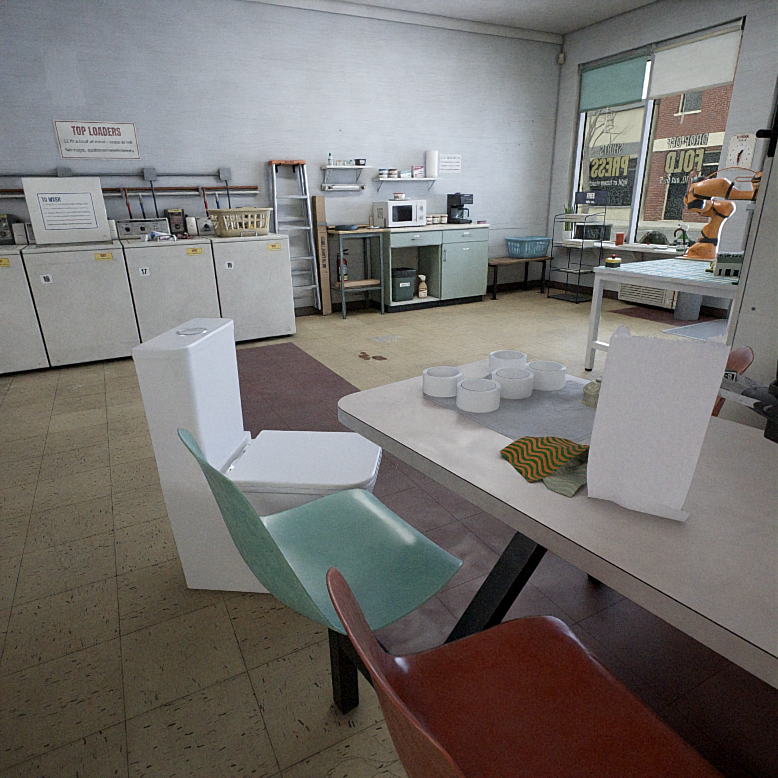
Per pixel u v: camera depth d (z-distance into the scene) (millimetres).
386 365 4016
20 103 4173
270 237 4526
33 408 3334
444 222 6043
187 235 4450
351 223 5741
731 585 654
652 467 767
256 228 4607
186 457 1520
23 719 1313
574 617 1586
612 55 5790
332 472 1565
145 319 4267
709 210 3667
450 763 420
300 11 4887
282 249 4607
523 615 1599
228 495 873
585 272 6100
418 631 1549
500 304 6152
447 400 1265
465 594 1689
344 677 1262
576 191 6641
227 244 4383
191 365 1440
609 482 820
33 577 1815
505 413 1184
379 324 5324
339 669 1248
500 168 6402
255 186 5134
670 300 5457
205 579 1719
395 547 1198
